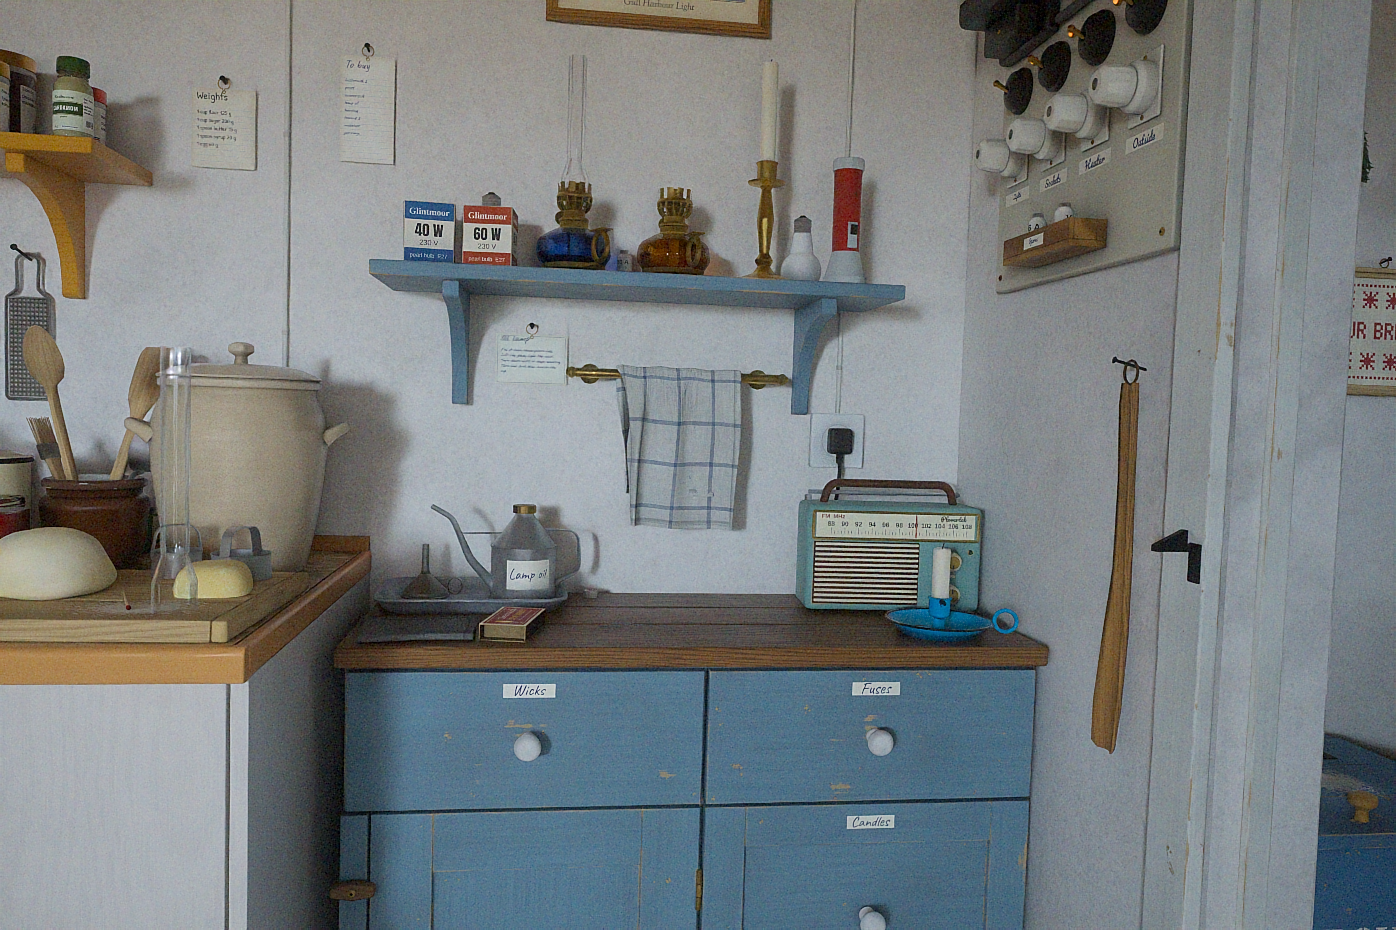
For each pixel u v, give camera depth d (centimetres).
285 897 105.2
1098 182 116.4
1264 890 97.5
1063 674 125.9
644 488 148.3
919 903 126.9
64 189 135.3
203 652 88.1
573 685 118.7
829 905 125.4
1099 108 114.1
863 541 141.8
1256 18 93.7
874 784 124.4
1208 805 97.8
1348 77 94.9
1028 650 125.6
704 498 150.4
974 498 153.9
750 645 121.8
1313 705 98.3
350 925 116.9
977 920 128.1
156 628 89.5
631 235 151.9
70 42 140.0
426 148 147.2
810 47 153.7
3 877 88.8
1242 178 94.1
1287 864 98.9
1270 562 95.5
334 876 129.2
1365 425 169.9
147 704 89.6
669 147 151.9
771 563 157.7
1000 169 135.8
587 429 152.8
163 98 142.0
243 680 88.7
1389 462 171.0
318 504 129.4
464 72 147.2
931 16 156.1
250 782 91.9
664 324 153.3
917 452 159.7
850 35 153.7
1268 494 95.2
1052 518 129.6
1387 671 173.3
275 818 100.6
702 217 153.2
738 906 123.0
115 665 87.1
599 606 143.1
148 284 143.1
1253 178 94.2
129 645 88.3
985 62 154.0
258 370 121.2
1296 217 93.9
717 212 153.4
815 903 125.1
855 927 126.0
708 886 122.3
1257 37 93.7
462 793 117.7
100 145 125.9
